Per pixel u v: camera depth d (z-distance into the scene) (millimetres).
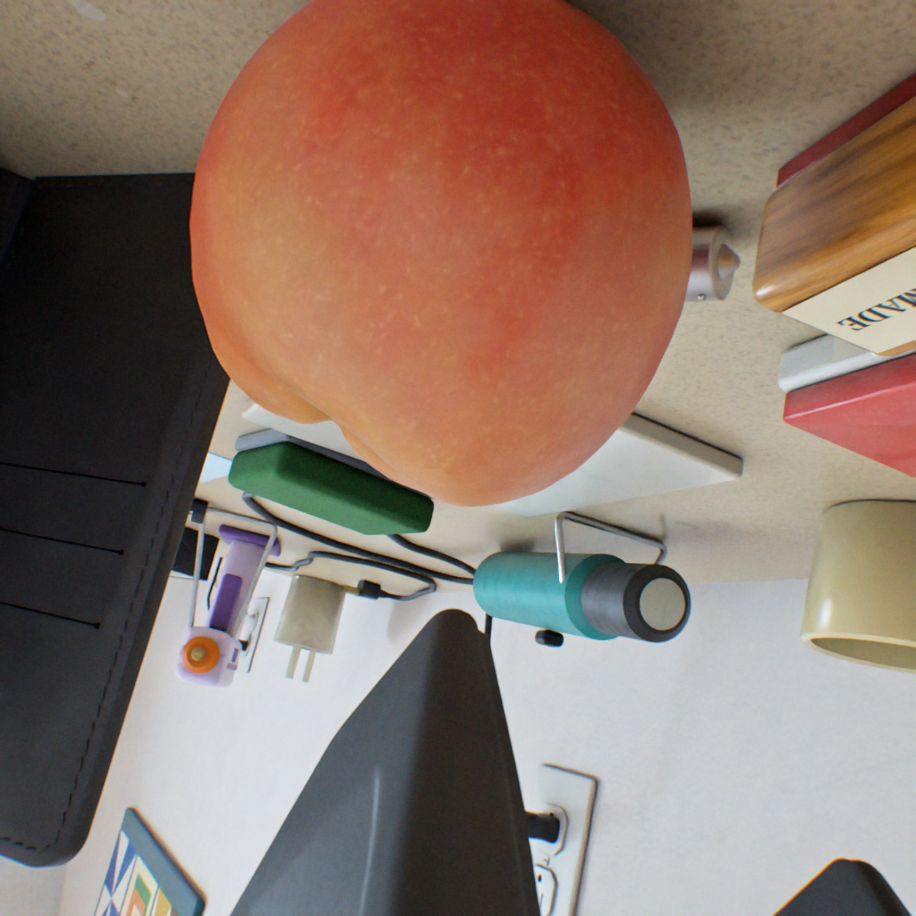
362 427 129
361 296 119
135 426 207
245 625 1512
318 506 459
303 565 902
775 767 483
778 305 165
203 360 206
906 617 317
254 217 123
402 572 769
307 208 119
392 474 158
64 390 218
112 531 199
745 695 517
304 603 965
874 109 152
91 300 225
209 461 540
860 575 330
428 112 116
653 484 357
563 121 119
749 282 217
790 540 418
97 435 210
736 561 479
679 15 146
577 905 584
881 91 151
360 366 123
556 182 118
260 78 126
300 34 126
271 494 457
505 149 116
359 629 1063
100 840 2001
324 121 119
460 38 121
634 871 549
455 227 115
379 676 970
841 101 155
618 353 127
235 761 1321
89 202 238
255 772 1227
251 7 167
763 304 167
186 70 189
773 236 165
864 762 438
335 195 118
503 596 531
